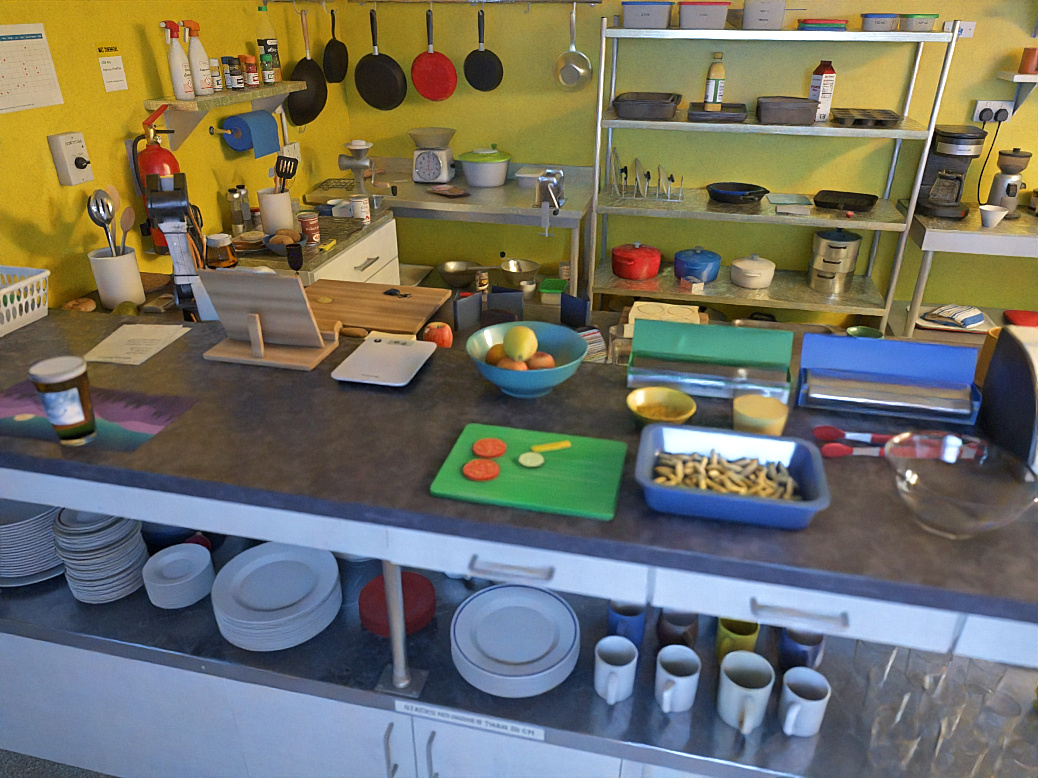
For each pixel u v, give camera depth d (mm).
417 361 1628
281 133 3337
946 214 3199
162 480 1270
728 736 1398
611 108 3547
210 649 1581
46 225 2171
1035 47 3155
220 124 2907
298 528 1275
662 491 1149
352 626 1641
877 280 3721
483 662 1466
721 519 1159
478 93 3751
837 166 3531
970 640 1072
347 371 1582
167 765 1784
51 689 1750
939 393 1426
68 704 1762
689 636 1511
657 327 1570
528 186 3733
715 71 3237
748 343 1534
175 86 2470
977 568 1063
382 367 1600
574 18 3411
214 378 1591
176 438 1372
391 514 1189
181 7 2624
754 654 1434
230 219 3036
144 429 1398
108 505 1370
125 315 1908
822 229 3672
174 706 1668
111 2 2317
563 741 1423
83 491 1355
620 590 1176
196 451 1332
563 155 3793
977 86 3263
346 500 1203
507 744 1469
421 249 4200
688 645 1500
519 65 3648
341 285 2326
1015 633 1050
